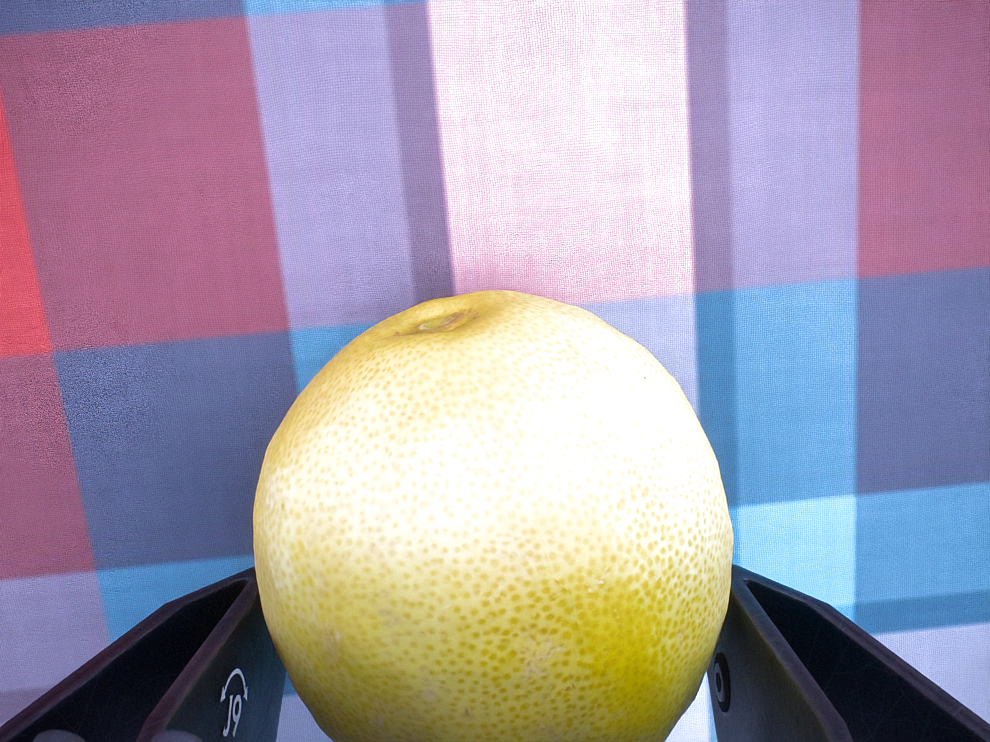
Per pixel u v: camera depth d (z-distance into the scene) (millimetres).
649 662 86
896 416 141
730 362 138
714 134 130
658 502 85
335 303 132
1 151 125
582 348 89
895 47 128
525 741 85
